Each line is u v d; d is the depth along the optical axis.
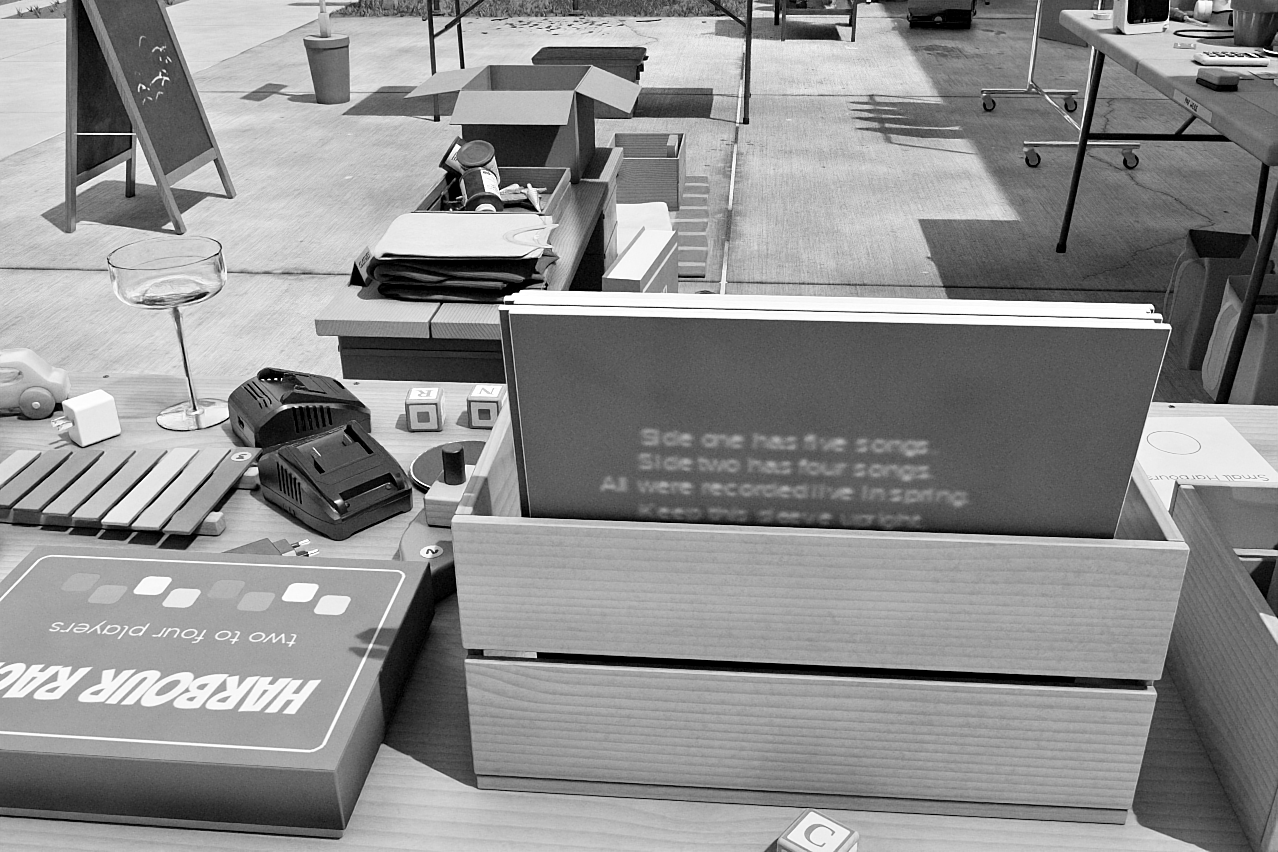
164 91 4.327
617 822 0.724
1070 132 5.536
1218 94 2.622
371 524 1.037
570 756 0.730
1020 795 0.713
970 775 0.709
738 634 0.680
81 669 0.771
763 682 0.693
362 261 2.505
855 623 0.669
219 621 0.817
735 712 0.704
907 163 5.056
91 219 4.466
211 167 5.130
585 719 0.717
